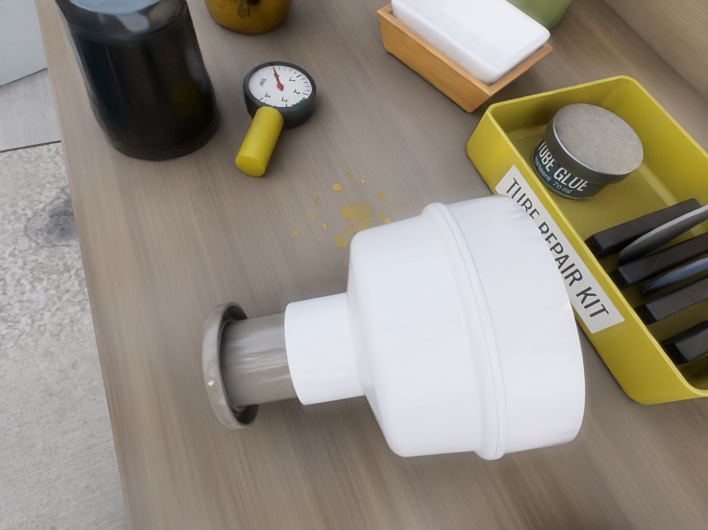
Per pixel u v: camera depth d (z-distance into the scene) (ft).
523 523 0.722
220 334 0.635
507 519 0.721
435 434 0.514
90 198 0.890
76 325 3.461
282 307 0.840
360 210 0.972
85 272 0.818
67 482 2.966
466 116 1.172
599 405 0.839
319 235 0.928
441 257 0.519
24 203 3.896
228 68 1.127
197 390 0.746
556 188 1.048
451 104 1.186
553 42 1.397
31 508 2.873
